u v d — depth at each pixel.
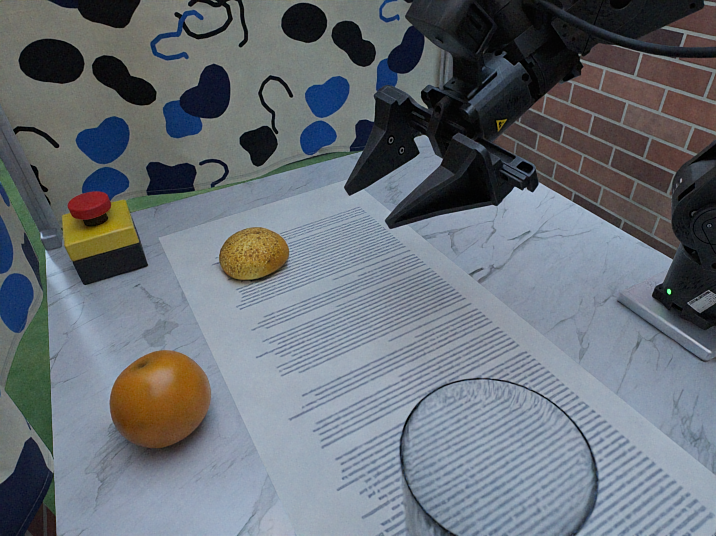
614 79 1.607
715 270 0.400
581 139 1.796
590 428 0.382
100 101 0.610
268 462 0.371
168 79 0.609
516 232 0.589
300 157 0.761
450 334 0.465
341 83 0.717
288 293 0.521
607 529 0.324
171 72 0.606
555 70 0.387
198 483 0.361
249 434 0.391
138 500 0.353
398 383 0.423
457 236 0.588
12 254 0.487
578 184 1.872
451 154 0.355
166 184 0.689
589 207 1.860
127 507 0.349
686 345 0.436
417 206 0.377
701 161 0.411
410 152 0.439
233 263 0.525
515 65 0.376
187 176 0.687
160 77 0.606
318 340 0.466
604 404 0.398
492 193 0.369
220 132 0.669
